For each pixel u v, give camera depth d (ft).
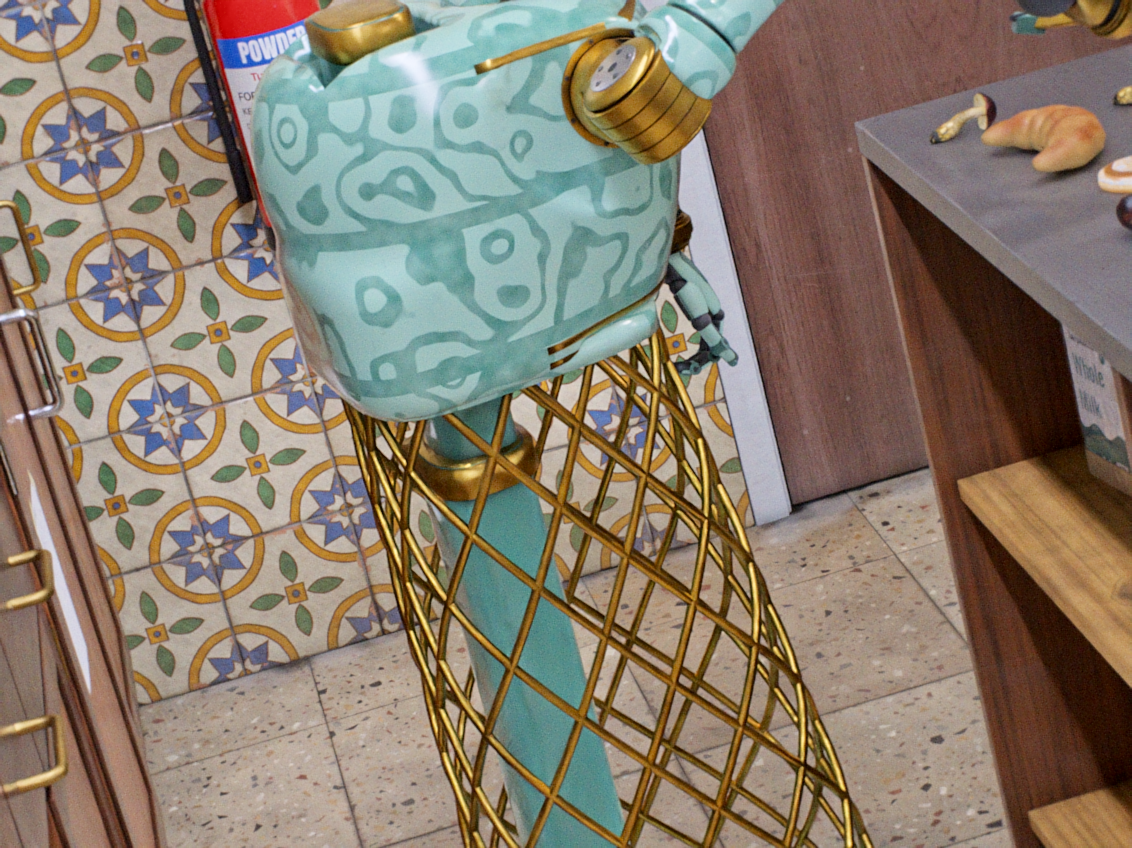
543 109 8.294
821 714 12.932
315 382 14.277
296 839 13.006
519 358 8.445
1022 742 10.910
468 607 8.967
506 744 9.121
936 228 10.264
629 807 9.898
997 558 10.673
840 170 14.455
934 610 13.583
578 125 8.334
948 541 10.639
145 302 14.023
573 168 8.366
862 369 14.780
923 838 11.802
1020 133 9.414
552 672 8.962
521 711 8.985
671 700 8.871
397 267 8.293
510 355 8.432
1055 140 9.175
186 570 14.449
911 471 15.044
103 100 13.710
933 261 10.298
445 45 8.220
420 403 8.400
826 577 14.158
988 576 10.689
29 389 13.111
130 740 12.410
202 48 13.344
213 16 13.230
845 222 14.538
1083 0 8.583
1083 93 9.877
